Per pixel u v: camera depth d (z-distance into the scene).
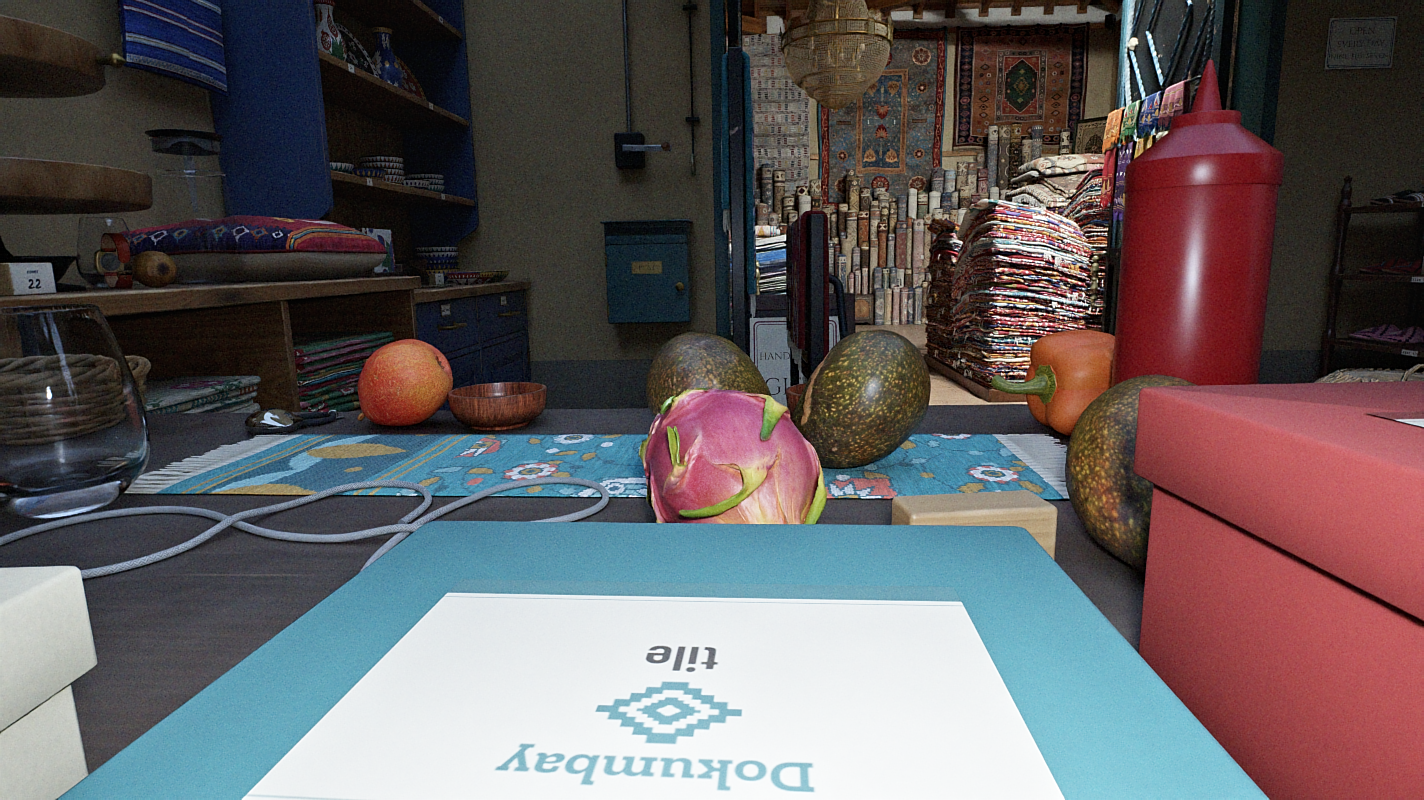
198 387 1.184
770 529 0.227
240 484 0.474
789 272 1.697
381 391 0.609
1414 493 0.134
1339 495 0.150
